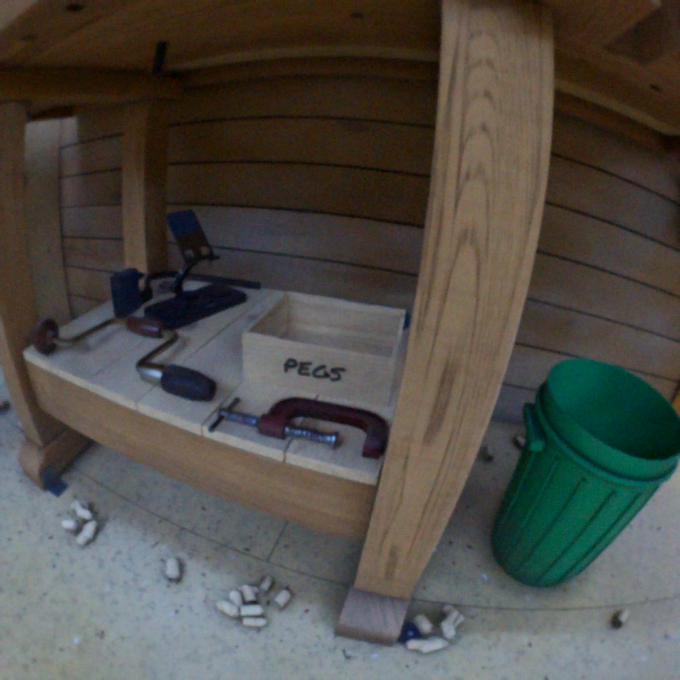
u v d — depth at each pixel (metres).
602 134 0.603
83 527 0.542
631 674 0.285
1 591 0.356
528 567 0.511
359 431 0.462
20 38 0.227
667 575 0.450
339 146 0.804
